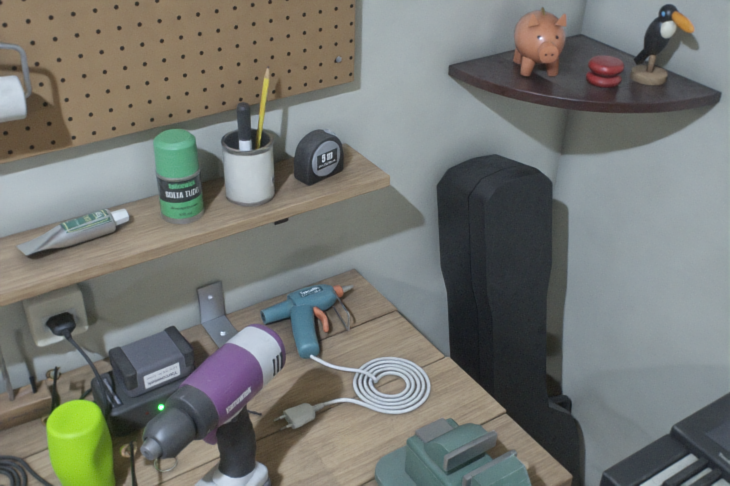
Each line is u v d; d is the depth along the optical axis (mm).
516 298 1471
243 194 1130
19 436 1116
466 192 1396
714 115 1306
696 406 1513
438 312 1651
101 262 1025
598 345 1691
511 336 1495
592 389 1747
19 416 1124
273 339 932
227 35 1084
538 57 1280
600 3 1434
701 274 1417
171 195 1078
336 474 1074
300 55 1160
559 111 1560
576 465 1730
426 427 1038
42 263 1020
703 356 1466
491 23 1359
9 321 1133
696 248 1410
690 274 1437
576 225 1644
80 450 949
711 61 1283
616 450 1738
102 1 974
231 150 1097
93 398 1178
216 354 904
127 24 1004
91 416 965
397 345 1288
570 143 1593
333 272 1434
